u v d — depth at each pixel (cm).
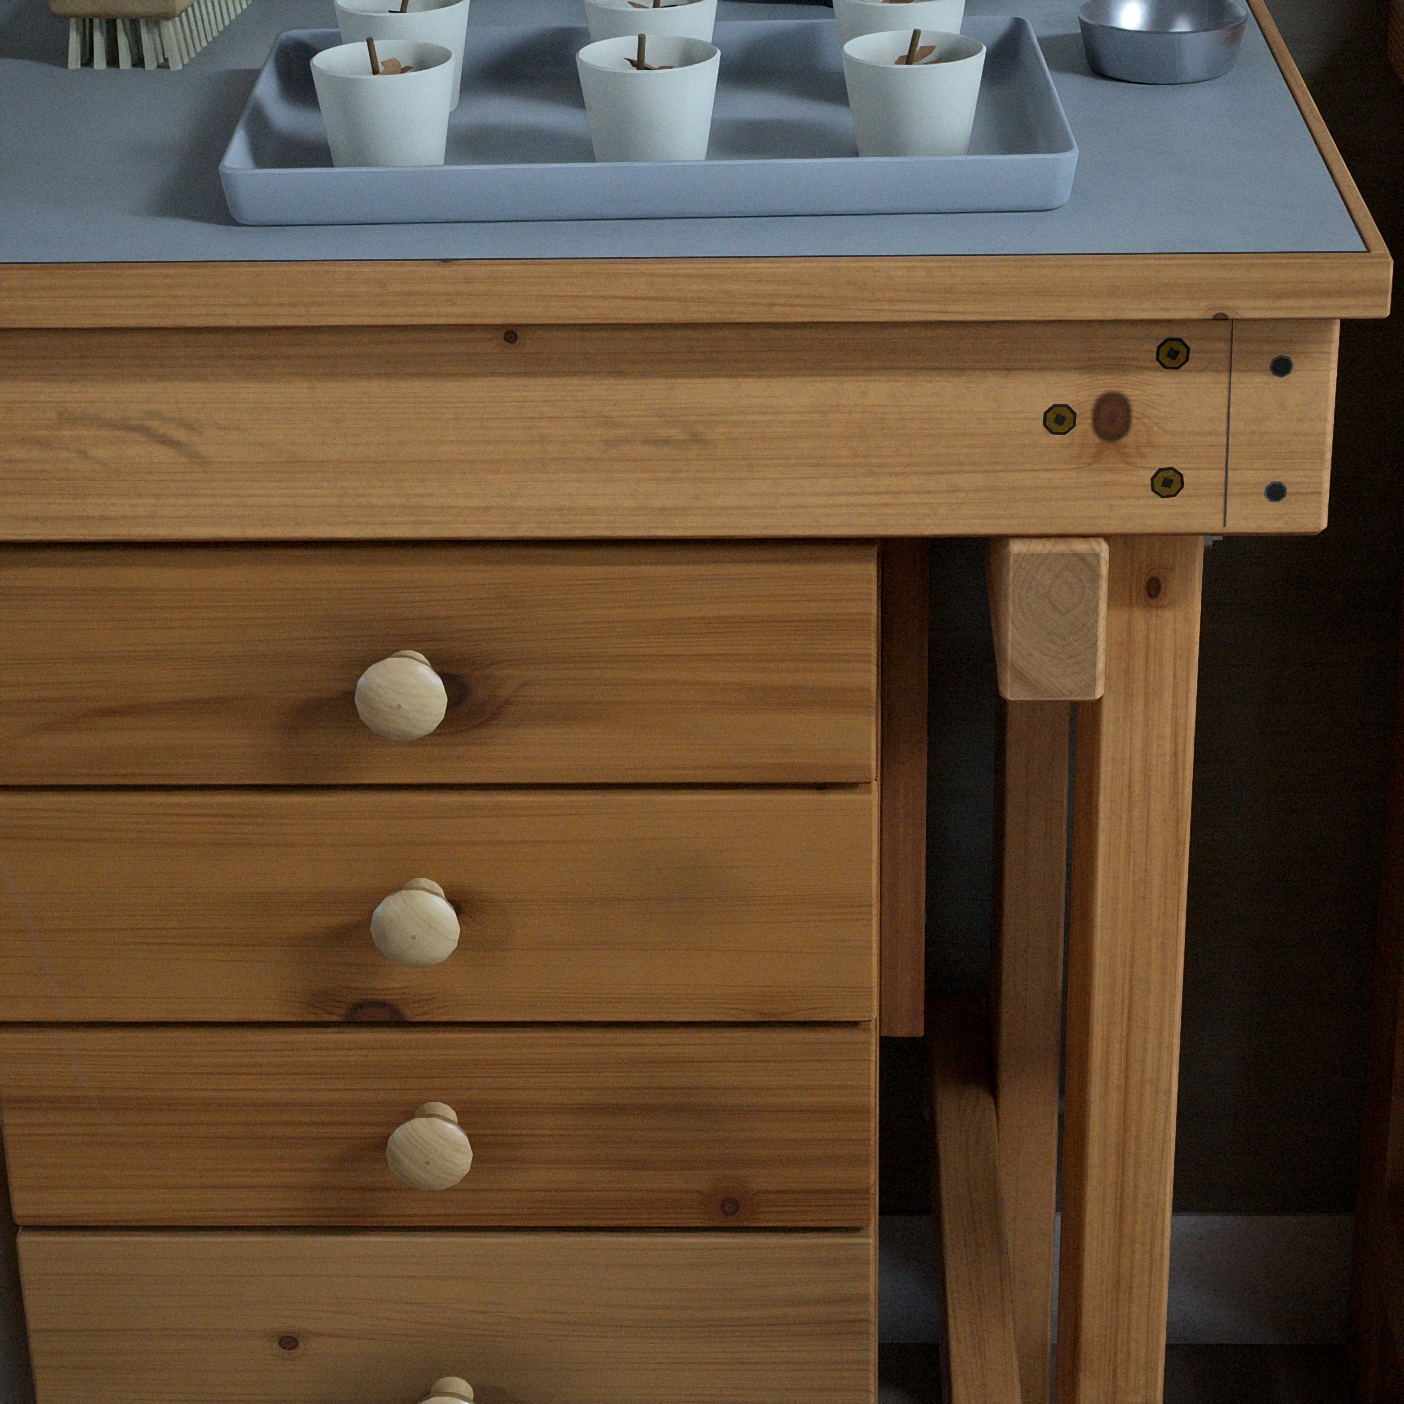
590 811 127.2
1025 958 197.9
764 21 135.0
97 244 117.0
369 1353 138.1
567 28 135.0
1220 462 119.0
